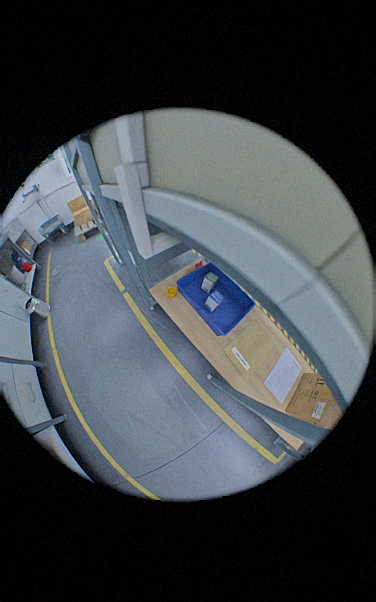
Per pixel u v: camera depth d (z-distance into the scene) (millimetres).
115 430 479
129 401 588
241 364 532
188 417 555
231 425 514
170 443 464
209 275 647
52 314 838
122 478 277
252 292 120
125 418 530
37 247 1402
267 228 50
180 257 1165
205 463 381
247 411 552
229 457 392
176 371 694
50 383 555
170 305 690
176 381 664
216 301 570
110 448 404
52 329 770
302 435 71
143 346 762
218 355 562
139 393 618
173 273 827
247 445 425
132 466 350
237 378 504
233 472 317
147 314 872
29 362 472
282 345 573
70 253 1273
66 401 518
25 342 515
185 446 455
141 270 571
